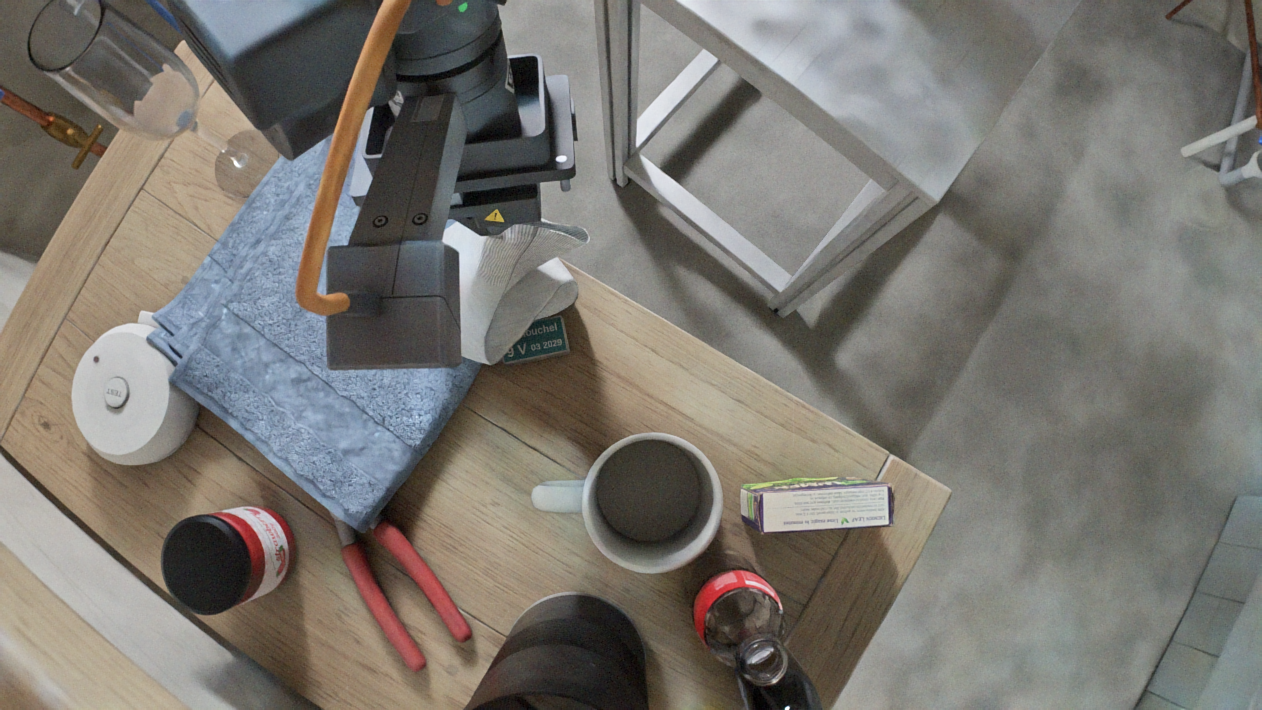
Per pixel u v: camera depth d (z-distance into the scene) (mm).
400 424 480
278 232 500
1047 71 1440
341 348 227
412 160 256
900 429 1321
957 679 1252
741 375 508
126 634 412
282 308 492
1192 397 1340
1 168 915
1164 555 1290
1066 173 1405
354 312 210
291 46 202
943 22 664
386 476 471
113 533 480
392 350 226
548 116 337
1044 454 1318
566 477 495
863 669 1253
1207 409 1337
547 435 499
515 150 309
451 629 466
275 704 452
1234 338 1361
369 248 228
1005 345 1348
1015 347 1348
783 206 1379
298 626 475
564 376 505
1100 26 1464
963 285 1364
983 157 1405
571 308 512
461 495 492
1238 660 1052
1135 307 1366
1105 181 1405
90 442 456
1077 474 1313
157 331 474
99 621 404
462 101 288
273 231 500
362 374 486
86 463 487
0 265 896
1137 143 1421
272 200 512
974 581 1280
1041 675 1253
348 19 212
